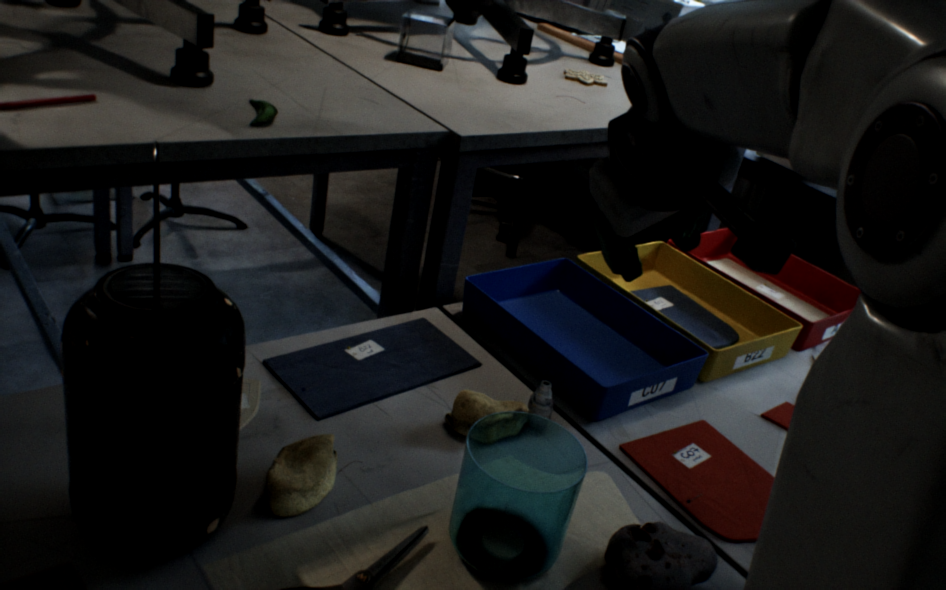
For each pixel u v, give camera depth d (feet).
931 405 0.649
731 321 4.497
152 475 2.233
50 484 2.632
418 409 3.311
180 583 2.399
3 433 2.786
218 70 3.892
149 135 3.042
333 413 3.175
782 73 0.932
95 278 8.236
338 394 3.277
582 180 12.688
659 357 3.971
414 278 4.115
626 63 1.407
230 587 2.414
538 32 6.240
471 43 5.468
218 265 8.900
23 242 8.311
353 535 2.670
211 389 2.203
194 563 2.470
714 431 3.541
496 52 5.374
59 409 2.940
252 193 8.412
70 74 3.462
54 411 2.927
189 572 2.438
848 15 0.833
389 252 4.062
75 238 8.844
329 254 7.418
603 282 4.198
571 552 2.781
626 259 2.025
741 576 2.840
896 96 0.688
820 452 0.784
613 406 3.464
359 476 2.915
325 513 2.736
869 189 0.696
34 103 3.075
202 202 10.165
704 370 3.865
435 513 2.820
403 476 2.955
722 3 1.208
